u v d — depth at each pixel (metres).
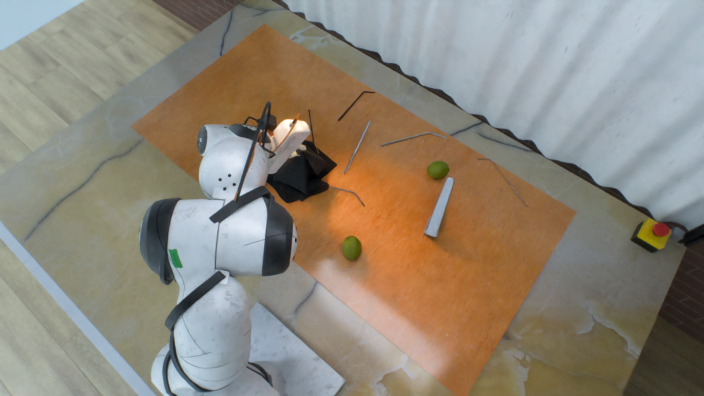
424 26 1.322
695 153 1.029
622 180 1.257
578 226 1.239
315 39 1.630
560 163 1.578
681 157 1.066
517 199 1.281
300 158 1.198
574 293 1.143
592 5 0.939
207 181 0.586
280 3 2.031
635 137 1.116
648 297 1.137
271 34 1.641
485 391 1.029
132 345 1.087
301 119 1.437
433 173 1.277
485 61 1.237
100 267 1.190
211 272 0.543
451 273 1.170
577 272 1.172
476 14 1.165
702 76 0.901
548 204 1.272
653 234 1.168
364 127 1.418
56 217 1.267
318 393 1.015
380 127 1.417
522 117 1.326
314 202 1.281
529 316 1.115
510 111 1.331
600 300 1.134
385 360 1.065
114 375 1.767
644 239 1.176
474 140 1.392
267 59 1.576
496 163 1.348
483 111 1.424
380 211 1.265
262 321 1.099
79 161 1.364
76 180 1.330
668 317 1.824
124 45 2.722
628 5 0.899
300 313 1.123
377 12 1.429
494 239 1.218
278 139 1.065
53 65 2.641
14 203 1.292
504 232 1.229
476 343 1.080
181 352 0.554
